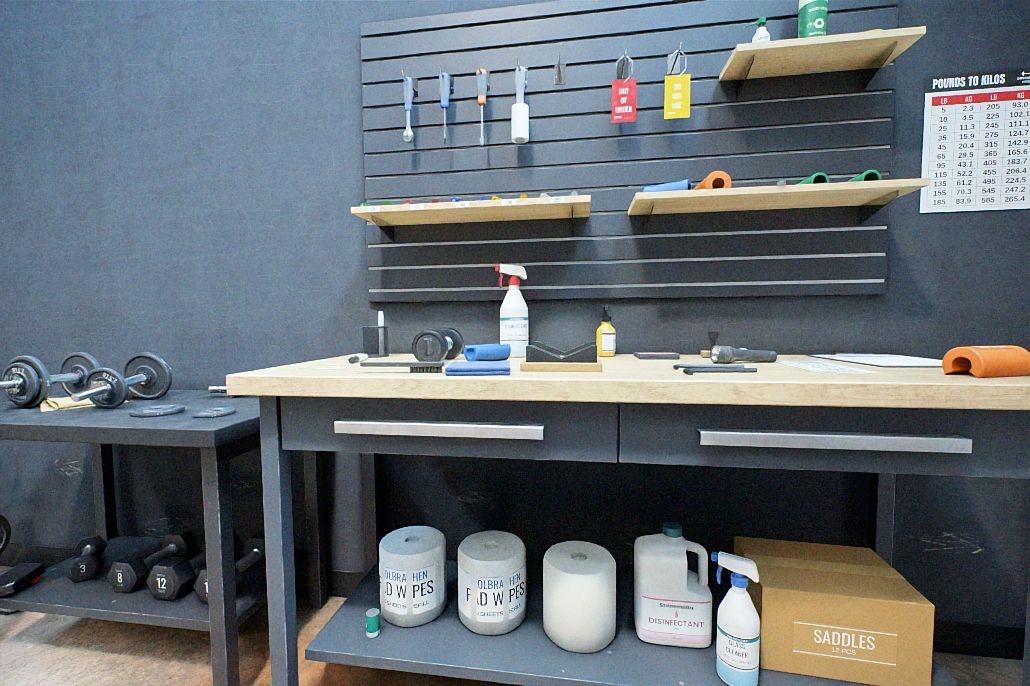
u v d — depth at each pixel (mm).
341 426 1011
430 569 1255
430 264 1552
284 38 1604
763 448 905
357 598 1379
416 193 1544
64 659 1402
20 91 1786
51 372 1847
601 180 1448
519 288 1522
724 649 1043
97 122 1742
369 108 1564
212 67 1653
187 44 1663
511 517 1585
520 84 1410
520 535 1584
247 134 1649
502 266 1410
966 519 1365
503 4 1481
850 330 1382
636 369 1053
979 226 1313
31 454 1888
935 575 1388
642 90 1413
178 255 1723
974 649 1380
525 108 1404
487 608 1202
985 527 1359
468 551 1253
